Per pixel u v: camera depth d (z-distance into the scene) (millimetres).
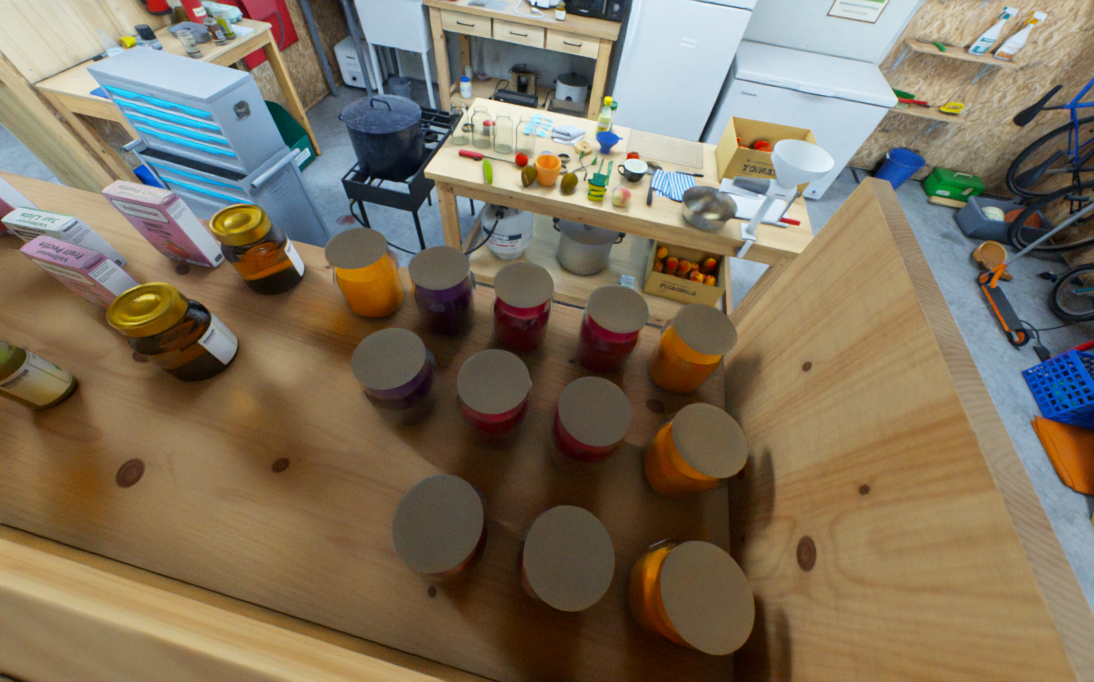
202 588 330
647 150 2056
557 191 1798
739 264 2865
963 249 3168
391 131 1738
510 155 1933
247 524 359
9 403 404
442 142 2093
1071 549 1897
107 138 2232
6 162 2886
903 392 232
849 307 296
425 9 3068
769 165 1816
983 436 188
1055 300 2834
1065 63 2843
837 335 302
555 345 496
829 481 273
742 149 1781
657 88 2902
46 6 1878
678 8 2512
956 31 2846
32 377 378
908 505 212
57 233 445
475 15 2962
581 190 1816
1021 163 3389
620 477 409
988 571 170
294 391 435
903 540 210
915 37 2922
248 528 357
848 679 222
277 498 373
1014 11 2628
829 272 331
